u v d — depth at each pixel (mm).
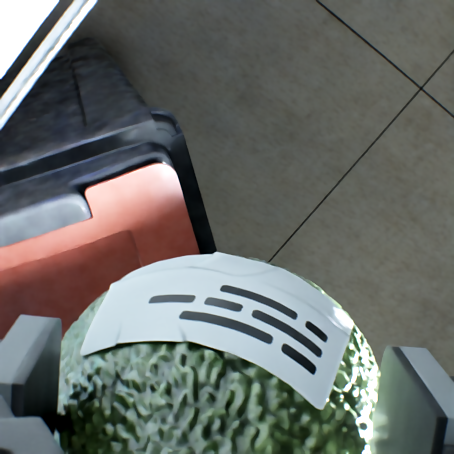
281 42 1440
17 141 1100
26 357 131
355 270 1697
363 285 1719
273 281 170
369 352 179
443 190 1654
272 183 1564
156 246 982
